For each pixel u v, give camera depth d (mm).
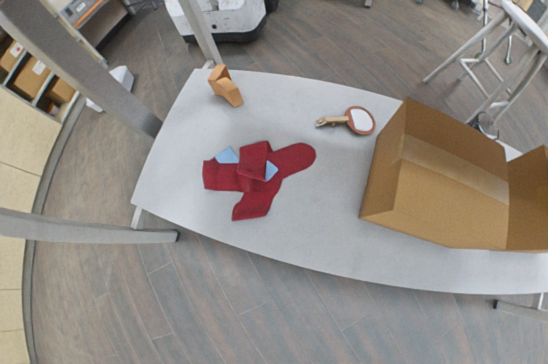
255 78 531
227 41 974
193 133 496
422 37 880
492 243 200
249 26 802
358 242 378
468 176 237
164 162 480
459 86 751
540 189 195
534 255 274
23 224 156
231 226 414
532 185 219
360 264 364
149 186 465
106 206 744
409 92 759
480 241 207
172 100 875
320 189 419
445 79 770
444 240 291
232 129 486
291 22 979
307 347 516
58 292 627
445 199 233
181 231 677
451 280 321
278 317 559
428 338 461
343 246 379
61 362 474
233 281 609
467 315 455
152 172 476
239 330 554
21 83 504
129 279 634
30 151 655
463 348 409
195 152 478
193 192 446
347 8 1003
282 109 489
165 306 595
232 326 560
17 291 500
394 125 326
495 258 310
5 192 500
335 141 448
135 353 531
